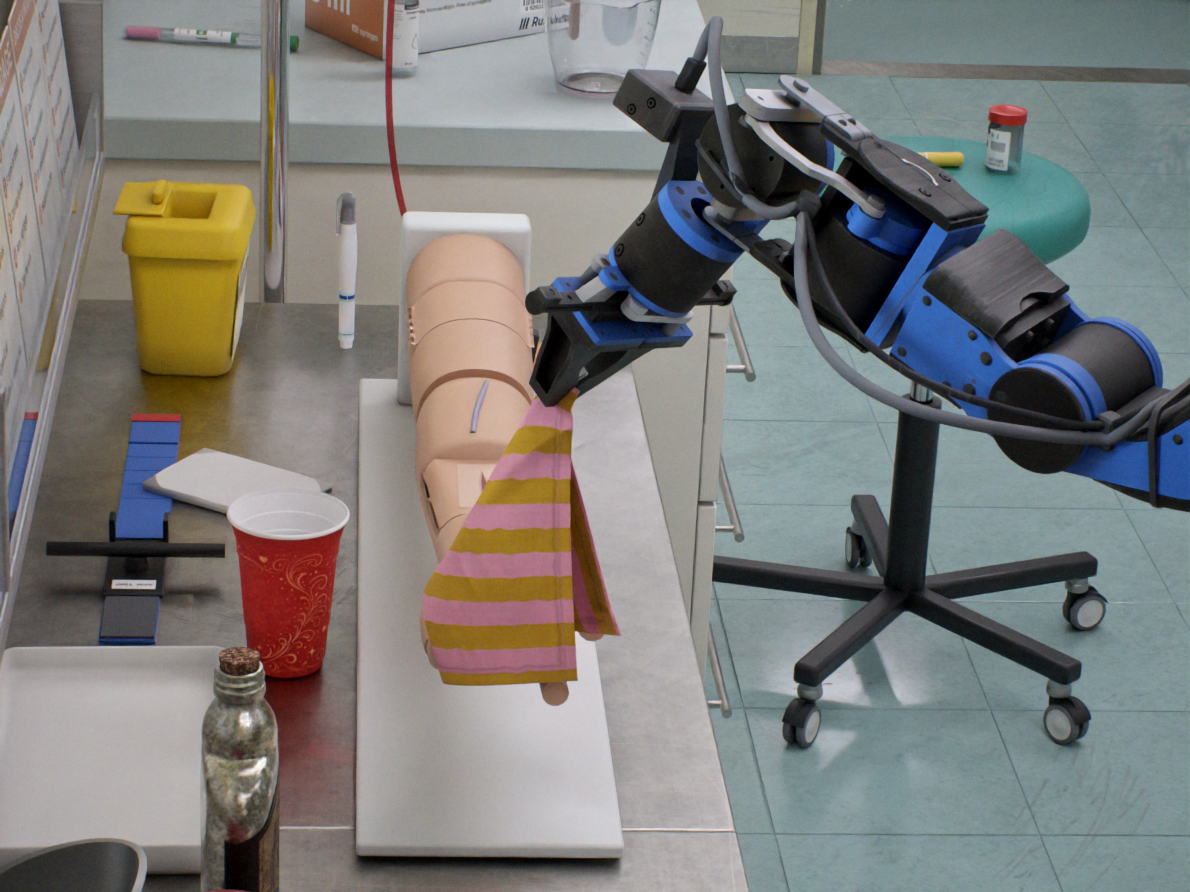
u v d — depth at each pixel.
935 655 3.958
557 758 2.020
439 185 2.898
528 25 3.138
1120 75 6.353
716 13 6.199
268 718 1.731
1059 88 6.252
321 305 2.773
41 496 2.380
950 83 6.250
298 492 2.144
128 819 1.945
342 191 2.894
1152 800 3.645
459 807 1.957
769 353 4.873
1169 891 3.461
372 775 1.989
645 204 2.919
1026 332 1.643
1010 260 1.663
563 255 2.933
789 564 4.182
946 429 4.630
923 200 1.651
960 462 4.520
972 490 4.431
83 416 2.523
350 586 2.264
